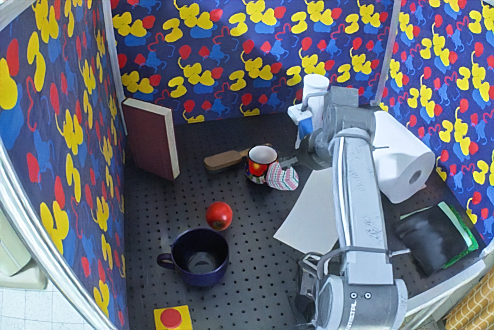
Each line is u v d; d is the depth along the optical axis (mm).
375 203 378
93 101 667
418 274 721
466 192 862
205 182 955
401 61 1095
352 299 300
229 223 808
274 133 1132
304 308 642
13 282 1407
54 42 411
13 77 272
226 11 938
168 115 829
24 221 251
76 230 443
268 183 823
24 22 287
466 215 855
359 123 466
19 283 1418
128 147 1070
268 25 997
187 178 965
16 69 279
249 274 738
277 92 1171
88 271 456
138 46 943
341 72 1173
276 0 946
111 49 911
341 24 1043
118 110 1011
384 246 339
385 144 846
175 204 891
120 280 660
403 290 301
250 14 960
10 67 263
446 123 923
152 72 1012
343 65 1155
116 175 843
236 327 640
